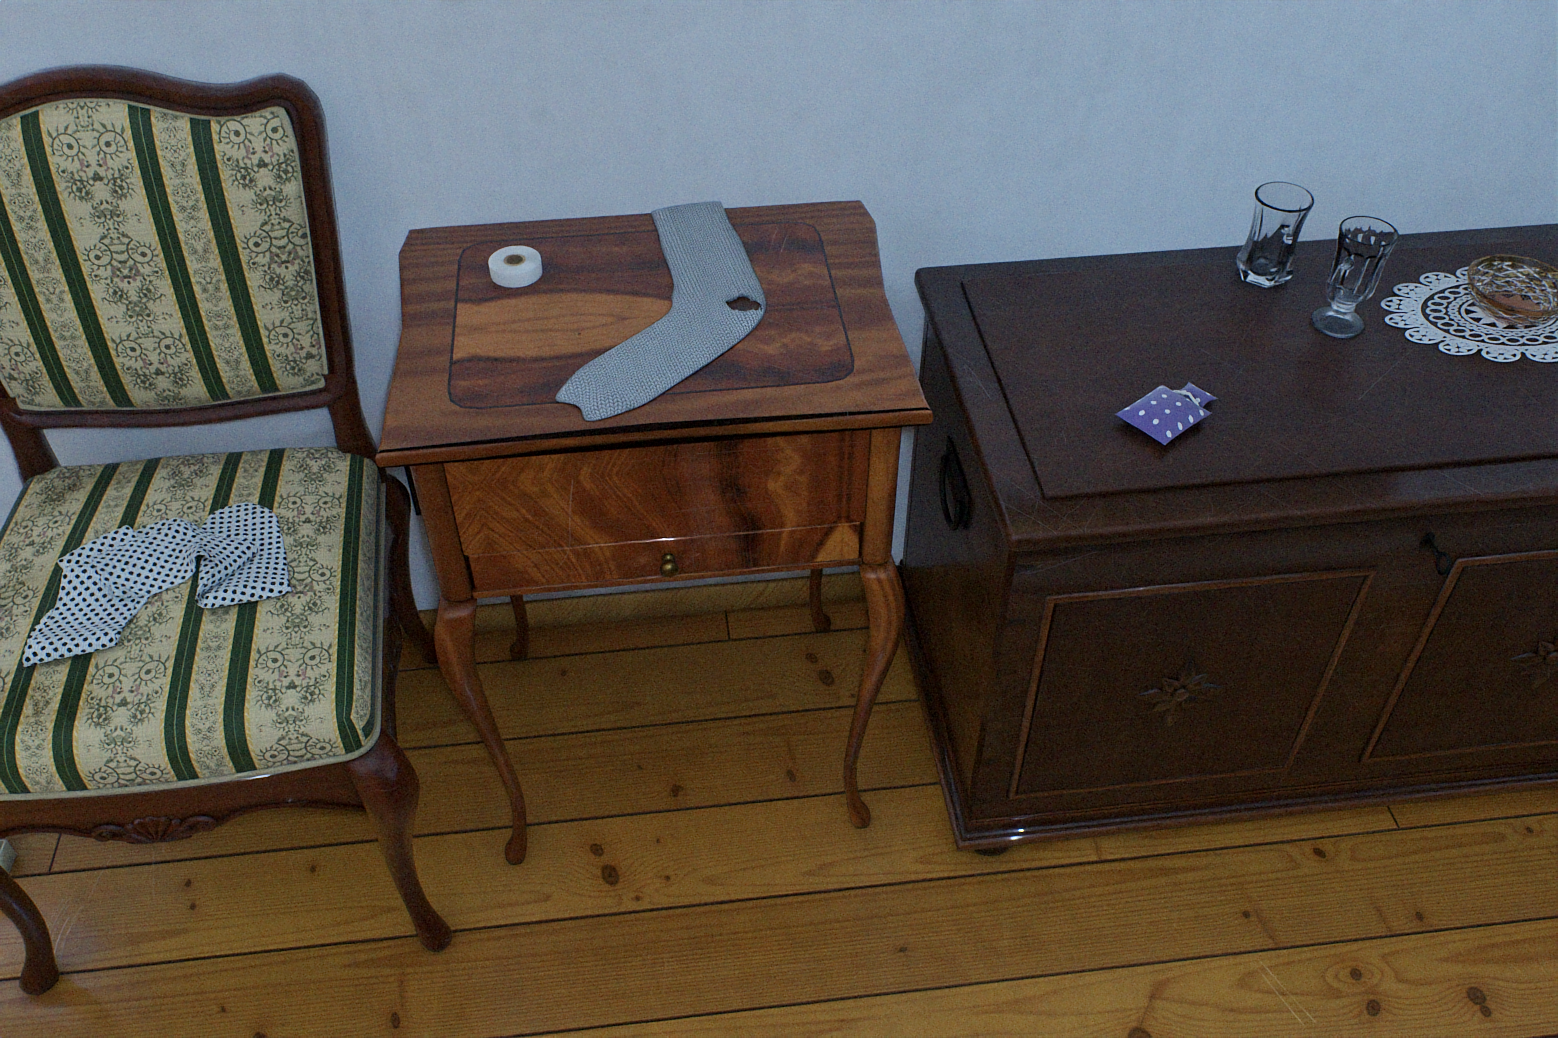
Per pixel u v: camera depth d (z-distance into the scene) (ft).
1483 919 5.562
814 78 4.979
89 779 4.457
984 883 5.689
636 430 4.148
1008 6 4.879
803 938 5.509
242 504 5.126
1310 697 5.172
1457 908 5.599
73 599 4.734
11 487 5.822
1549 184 5.687
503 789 6.036
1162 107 5.230
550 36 4.753
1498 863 5.751
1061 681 4.921
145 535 4.984
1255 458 4.543
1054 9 4.908
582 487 4.356
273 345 5.072
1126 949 5.470
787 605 6.833
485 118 4.933
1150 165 5.400
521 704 6.382
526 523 4.435
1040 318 5.126
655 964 5.428
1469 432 4.639
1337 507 4.403
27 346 4.957
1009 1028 5.232
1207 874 5.717
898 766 6.120
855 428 4.238
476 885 5.688
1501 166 5.596
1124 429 4.655
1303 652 4.974
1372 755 5.500
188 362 5.055
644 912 5.596
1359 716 5.322
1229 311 5.156
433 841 5.843
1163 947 5.476
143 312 4.912
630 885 5.686
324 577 4.884
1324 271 5.350
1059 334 5.053
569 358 4.408
